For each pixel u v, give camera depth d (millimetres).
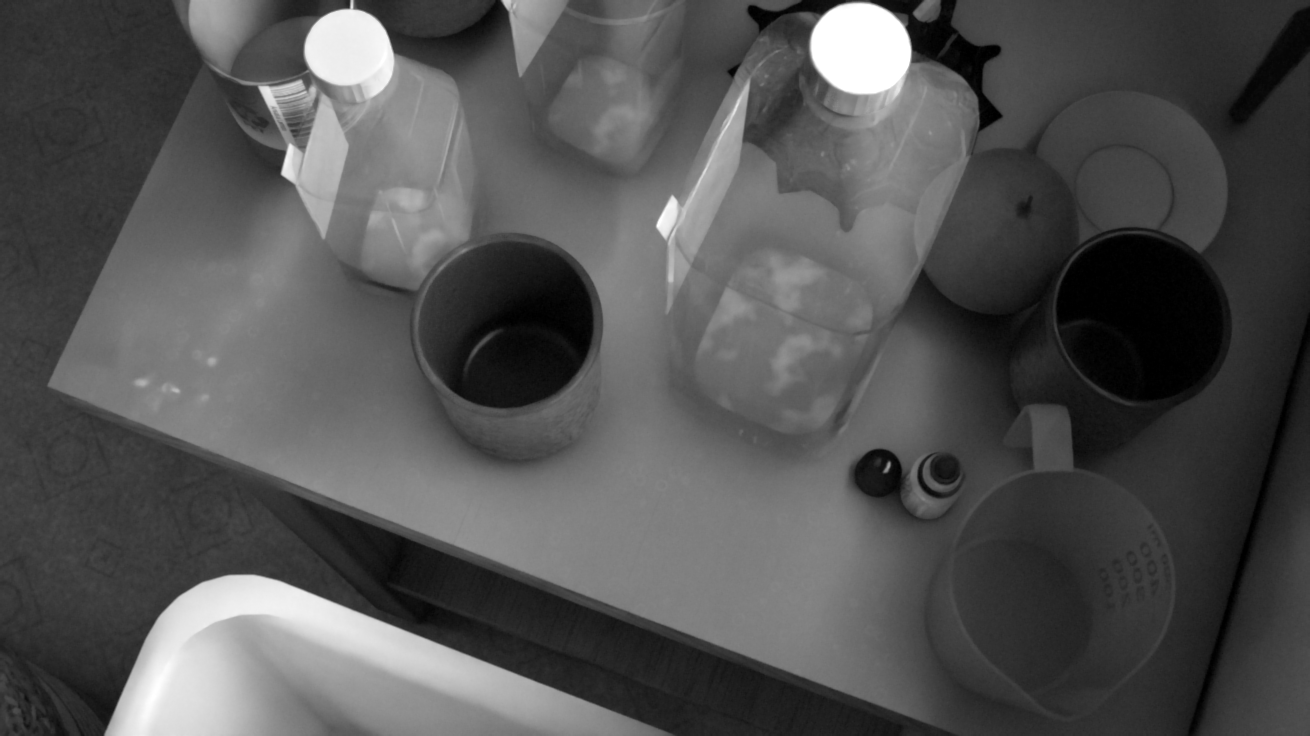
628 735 797
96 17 1729
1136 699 762
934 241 758
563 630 1346
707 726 1546
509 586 1355
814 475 789
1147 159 824
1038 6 852
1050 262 749
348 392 798
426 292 701
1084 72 843
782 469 789
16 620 1566
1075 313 796
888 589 775
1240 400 799
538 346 793
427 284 701
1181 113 817
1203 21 851
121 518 1592
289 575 1579
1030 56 845
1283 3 854
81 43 1721
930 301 811
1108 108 821
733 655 772
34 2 1733
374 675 829
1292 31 746
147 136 1694
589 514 783
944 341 806
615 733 797
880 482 772
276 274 813
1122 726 759
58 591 1574
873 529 782
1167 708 761
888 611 772
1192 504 786
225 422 793
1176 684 764
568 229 819
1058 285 702
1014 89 840
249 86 713
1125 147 826
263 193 823
